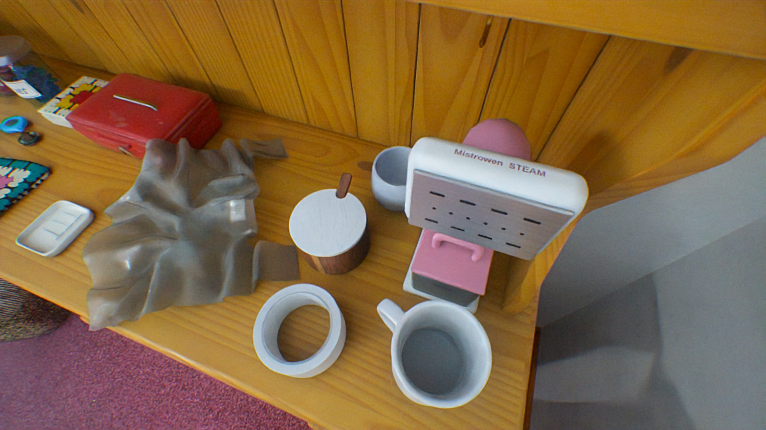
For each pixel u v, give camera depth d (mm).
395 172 502
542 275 339
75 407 1101
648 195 491
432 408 353
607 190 223
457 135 485
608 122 253
